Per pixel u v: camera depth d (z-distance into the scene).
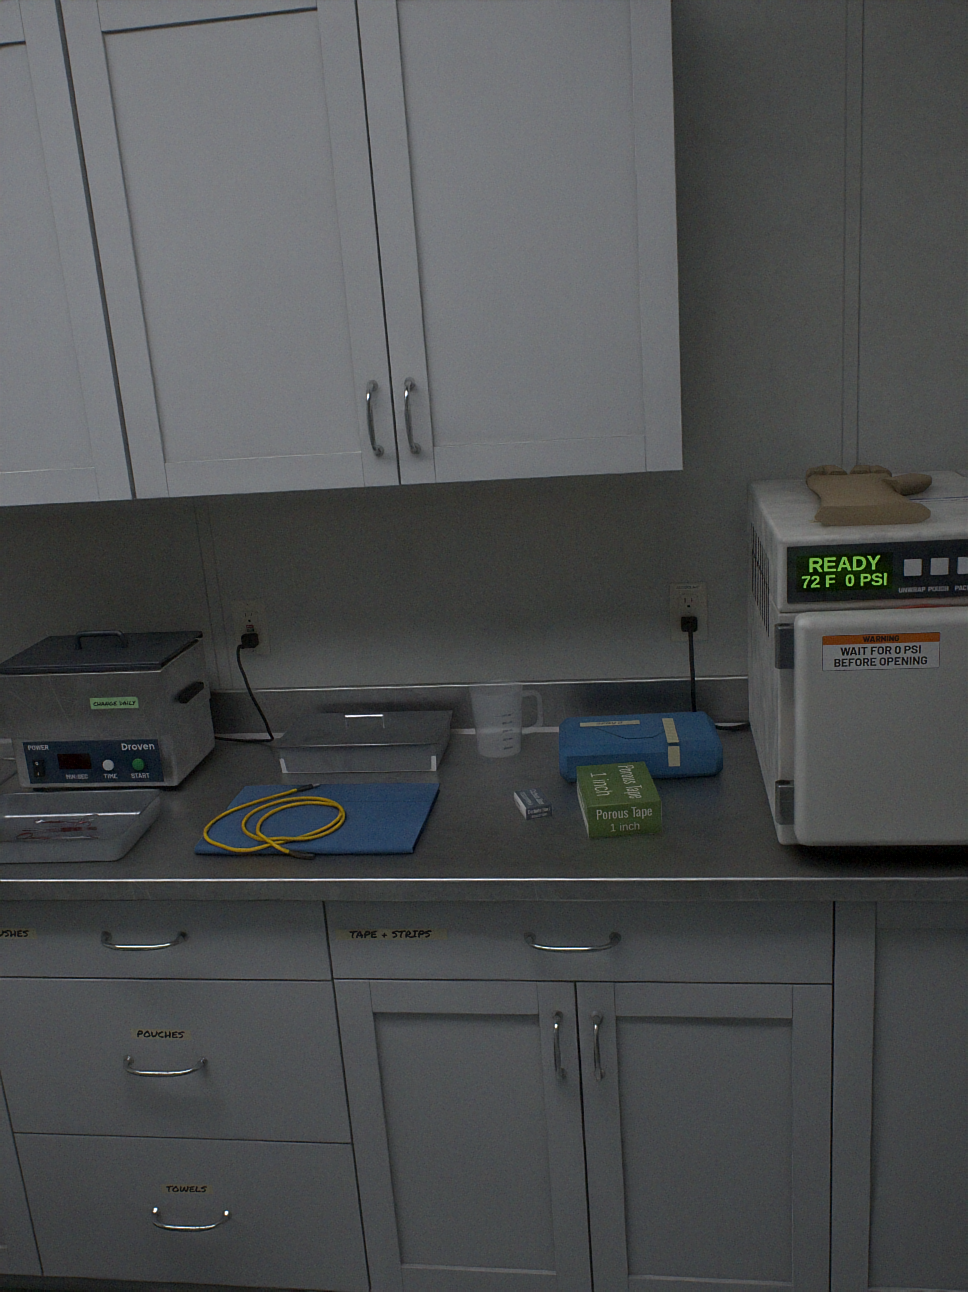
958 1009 1.707
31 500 1.966
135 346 1.868
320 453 1.885
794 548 1.567
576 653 2.251
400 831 1.853
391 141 1.730
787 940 1.704
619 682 2.236
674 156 1.685
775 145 1.957
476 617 2.258
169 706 2.080
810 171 1.961
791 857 1.700
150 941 1.853
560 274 1.758
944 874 1.618
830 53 1.908
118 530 2.307
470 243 1.763
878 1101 1.767
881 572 1.560
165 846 1.893
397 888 1.727
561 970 1.768
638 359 1.778
